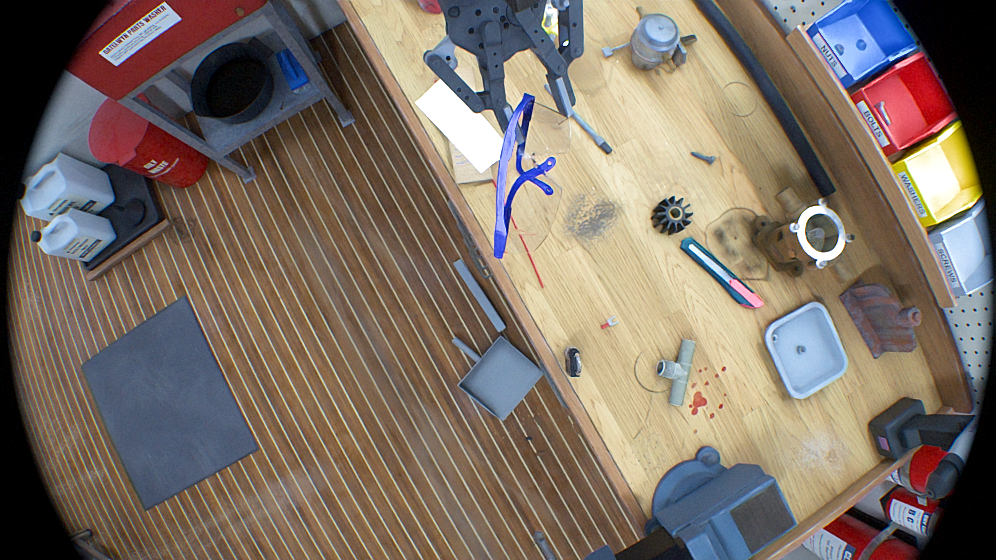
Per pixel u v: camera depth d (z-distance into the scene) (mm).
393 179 1607
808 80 627
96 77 840
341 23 1659
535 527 1511
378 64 700
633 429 654
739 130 689
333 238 1591
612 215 679
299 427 1540
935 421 555
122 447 1531
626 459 651
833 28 469
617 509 1514
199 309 1574
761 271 672
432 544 1508
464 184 684
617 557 587
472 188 683
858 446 649
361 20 709
